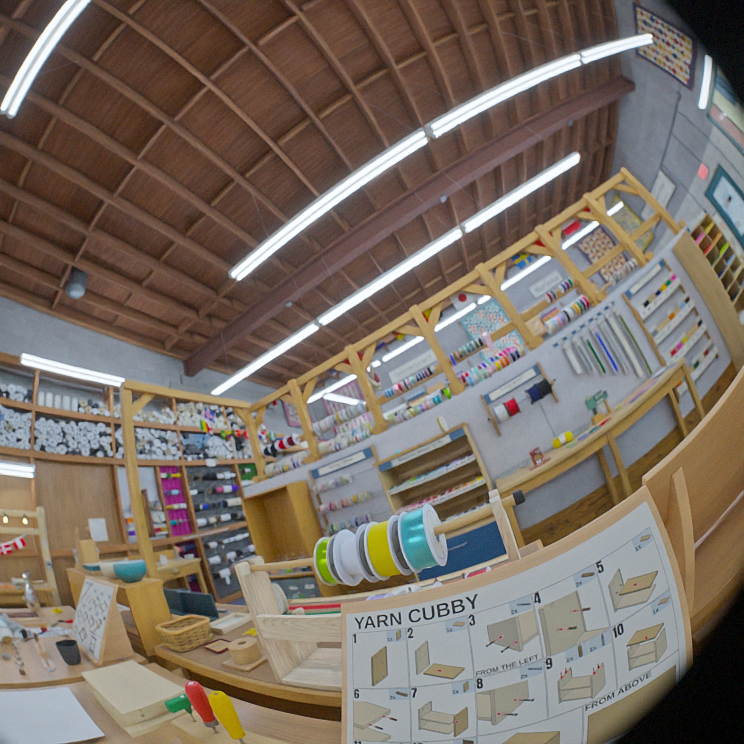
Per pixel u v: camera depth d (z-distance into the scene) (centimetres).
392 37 213.2
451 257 605.5
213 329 598.9
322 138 326.3
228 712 19.6
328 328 702.1
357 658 24.7
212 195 357.3
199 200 349.4
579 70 204.3
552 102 276.0
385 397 294.9
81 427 316.3
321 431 313.9
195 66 209.4
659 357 114.8
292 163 343.3
